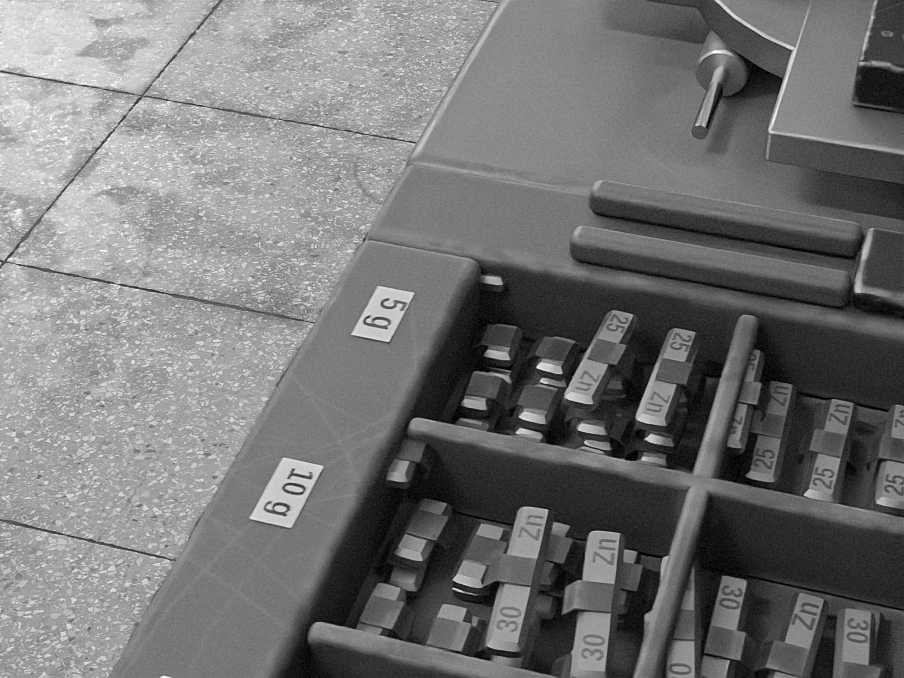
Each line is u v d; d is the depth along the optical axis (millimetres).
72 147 2422
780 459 649
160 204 2321
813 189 1239
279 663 542
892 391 681
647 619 569
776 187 1240
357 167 2389
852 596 613
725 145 1280
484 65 1363
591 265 693
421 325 664
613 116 1309
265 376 2061
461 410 673
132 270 2213
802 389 692
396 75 2569
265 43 2635
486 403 670
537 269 696
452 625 584
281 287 2188
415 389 639
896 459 646
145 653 543
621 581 600
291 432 619
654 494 611
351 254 2241
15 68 2577
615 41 1391
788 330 678
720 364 697
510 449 619
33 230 2276
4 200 2326
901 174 1157
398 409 629
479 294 703
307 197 2335
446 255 698
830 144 1159
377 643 550
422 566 612
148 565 1833
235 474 603
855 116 1179
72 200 2327
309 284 2193
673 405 646
